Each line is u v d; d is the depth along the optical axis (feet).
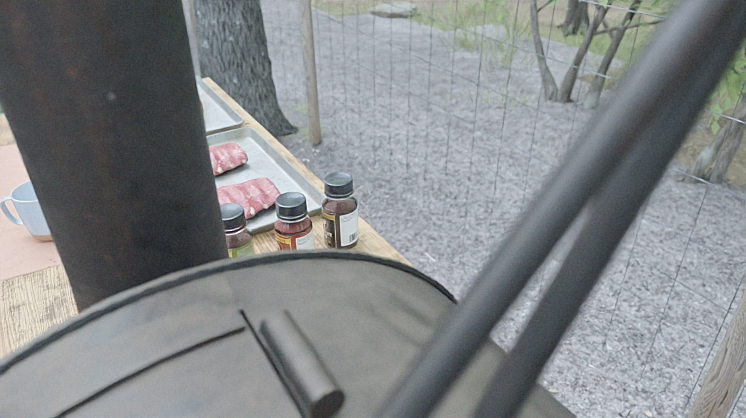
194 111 1.428
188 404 0.983
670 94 0.527
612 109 0.532
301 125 11.789
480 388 1.152
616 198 0.604
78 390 1.023
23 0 1.082
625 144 0.530
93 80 1.188
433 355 0.558
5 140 4.754
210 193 1.560
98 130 1.241
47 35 1.121
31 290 3.075
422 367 0.560
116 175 1.307
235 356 1.077
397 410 0.562
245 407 0.974
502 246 0.557
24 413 1.013
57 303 2.982
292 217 2.953
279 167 4.276
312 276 1.354
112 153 1.278
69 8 1.107
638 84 0.527
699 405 5.077
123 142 1.276
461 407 1.063
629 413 5.828
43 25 1.111
